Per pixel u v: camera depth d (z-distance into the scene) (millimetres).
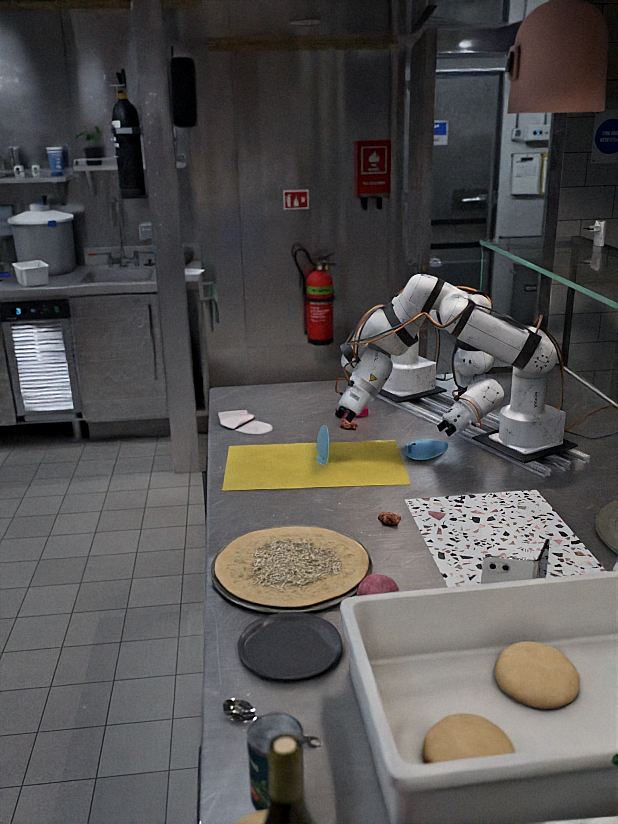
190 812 2035
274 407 2232
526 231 6592
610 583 1178
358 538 1532
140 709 2395
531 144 6341
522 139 6318
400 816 873
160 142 3406
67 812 2044
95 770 2174
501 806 878
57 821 2018
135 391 4264
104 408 4279
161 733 2299
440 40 4350
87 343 4140
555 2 1047
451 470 1813
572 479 1755
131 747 2251
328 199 4649
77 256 4601
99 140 4391
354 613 1126
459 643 1181
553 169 2536
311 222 4686
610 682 1117
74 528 3468
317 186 4615
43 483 3906
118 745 2259
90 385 4223
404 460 1871
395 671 1150
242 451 1938
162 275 3610
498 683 1107
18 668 2587
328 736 1046
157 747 2248
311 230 4703
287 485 1754
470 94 6151
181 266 3605
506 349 1686
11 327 4075
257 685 1143
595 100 1065
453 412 1919
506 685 1088
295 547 1485
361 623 1143
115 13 4177
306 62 4369
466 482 1753
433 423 2080
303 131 4497
